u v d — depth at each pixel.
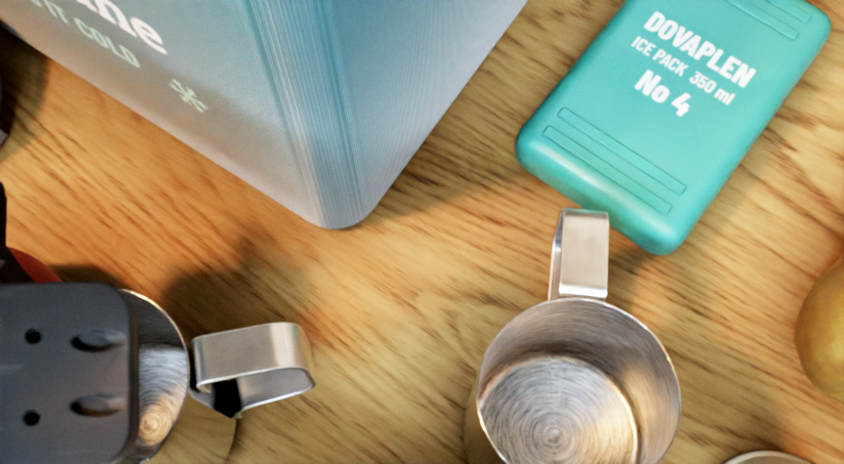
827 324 0.392
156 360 0.441
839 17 0.505
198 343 0.361
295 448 0.426
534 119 0.454
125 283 0.457
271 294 0.453
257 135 0.397
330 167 0.399
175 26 0.349
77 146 0.485
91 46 0.435
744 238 0.459
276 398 0.400
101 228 0.468
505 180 0.473
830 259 0.454
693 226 0.441
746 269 0.453
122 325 0.247
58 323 0.244
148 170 0.479
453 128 0.485
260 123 0.382
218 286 0.455
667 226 0.432
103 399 0.244
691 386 0.433
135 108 0.479
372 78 0.371
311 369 0.382
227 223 0.467
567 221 0.379
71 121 0.490
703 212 0.444
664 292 0.450
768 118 0.458
